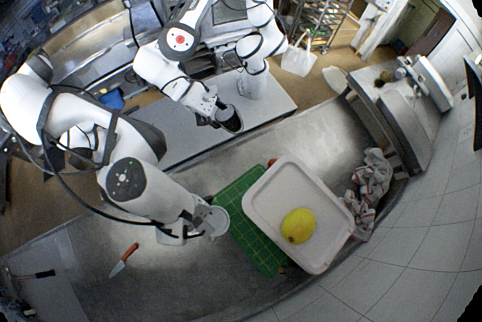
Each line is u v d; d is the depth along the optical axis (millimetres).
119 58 1268
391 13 1367
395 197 603
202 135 862
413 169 616
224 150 770
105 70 1279
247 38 600
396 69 924
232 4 1410
